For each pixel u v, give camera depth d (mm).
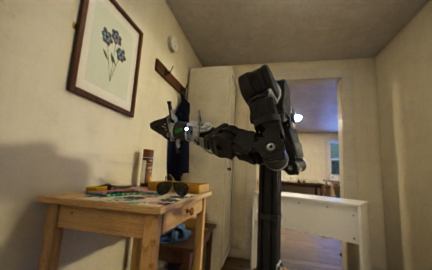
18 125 705
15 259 705
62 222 749
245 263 2177
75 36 902
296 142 842
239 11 1777
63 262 877
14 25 687
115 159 1170
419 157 1630
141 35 1352
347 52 2268
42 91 778
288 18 1825
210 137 566
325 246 2857
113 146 1152
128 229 693
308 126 5710
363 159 2202
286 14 1781
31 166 747
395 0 1583
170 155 1848
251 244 2085
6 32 666
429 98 1545
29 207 744
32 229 755
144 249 661
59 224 751
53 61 816
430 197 1514
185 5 1745
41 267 728
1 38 654
